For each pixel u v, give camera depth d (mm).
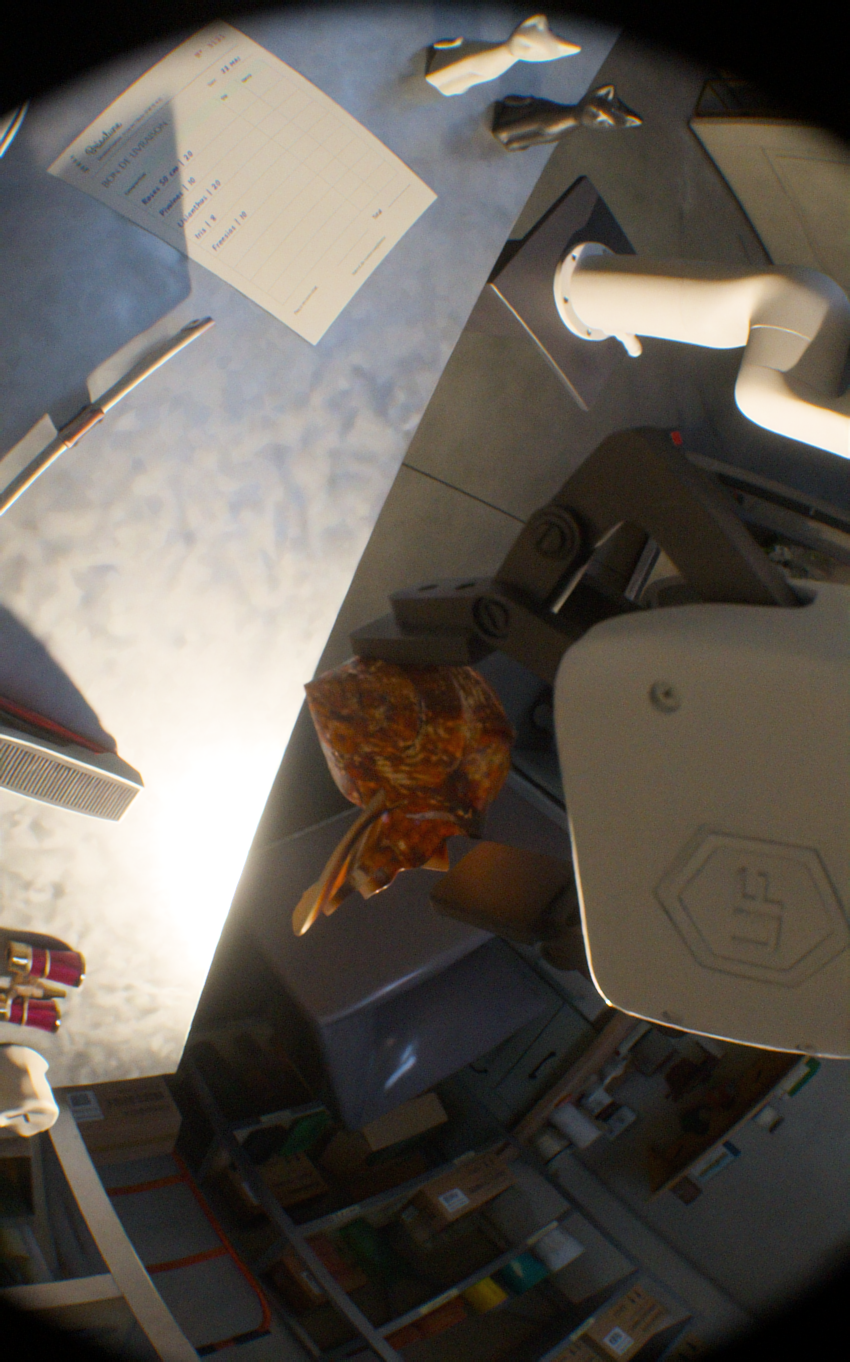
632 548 2083
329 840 1360
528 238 525
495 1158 1777
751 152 1209
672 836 107
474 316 733
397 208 324
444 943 1143
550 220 523
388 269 348
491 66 238
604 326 593
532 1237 1420
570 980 1839
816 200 1255
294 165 273
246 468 372
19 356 255
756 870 98
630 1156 2118
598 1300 1280
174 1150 1481
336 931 1160
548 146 343
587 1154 2266
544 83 303
